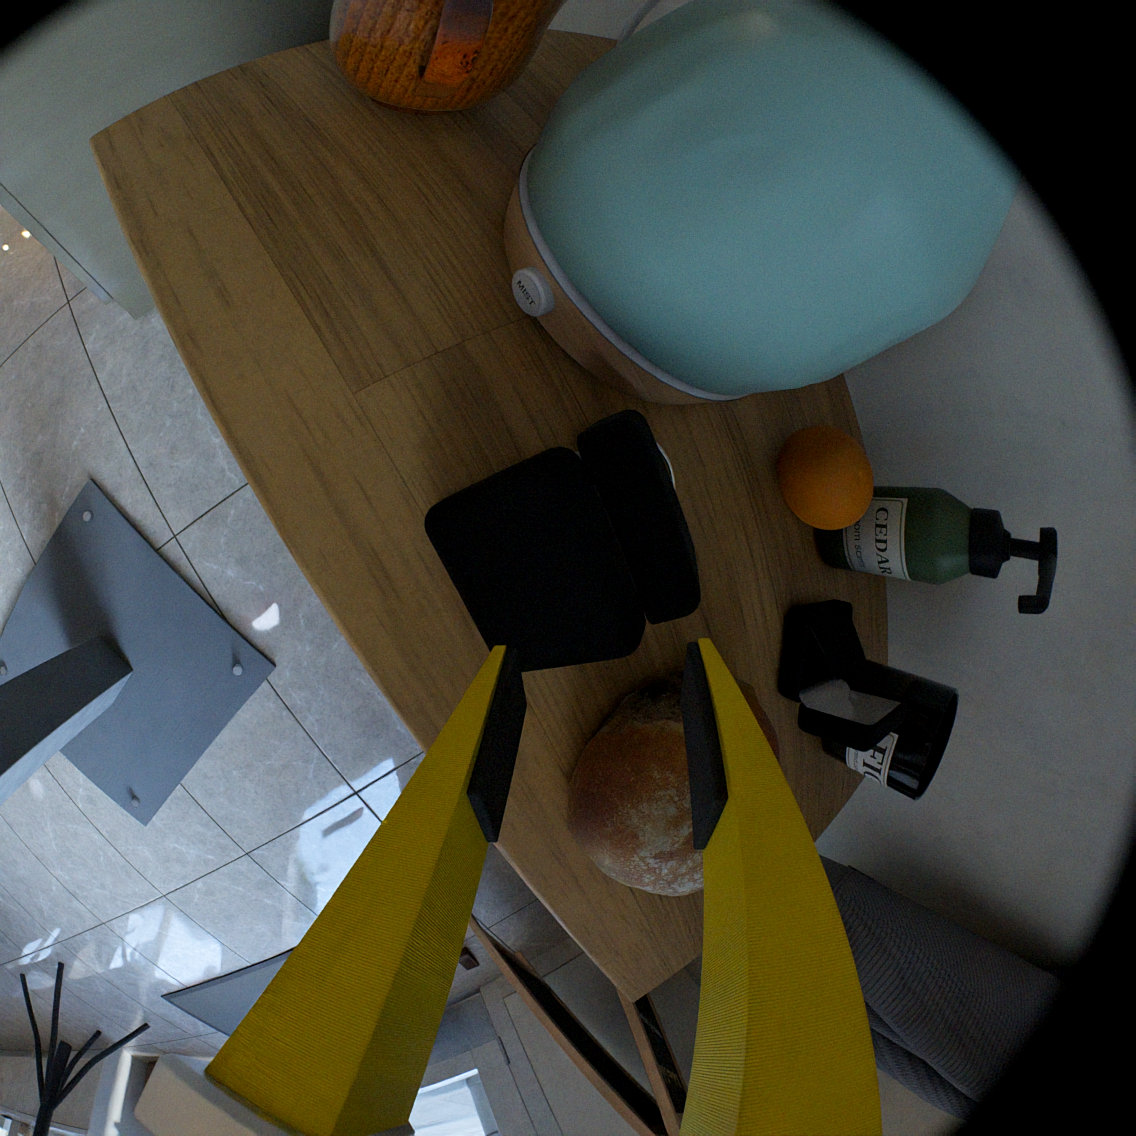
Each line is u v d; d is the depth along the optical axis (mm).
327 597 133
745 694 138
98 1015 772
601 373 131
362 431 126
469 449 135
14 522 555
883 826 290
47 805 658
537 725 160
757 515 170
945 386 111
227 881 797
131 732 682
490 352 130
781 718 203
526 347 132
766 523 172
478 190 114
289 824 806
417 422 129
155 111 68
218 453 651
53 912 690
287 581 722
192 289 101
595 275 89
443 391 129
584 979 934
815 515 144
